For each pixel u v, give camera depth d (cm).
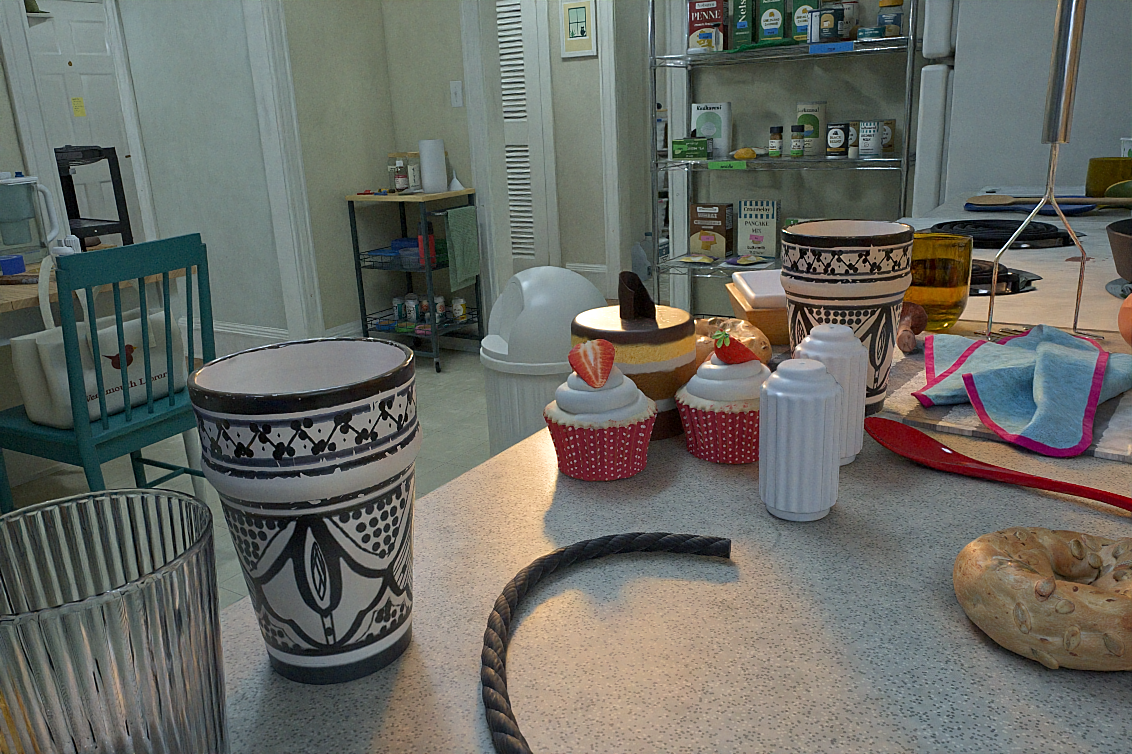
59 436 208.3
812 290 57.3
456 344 446.7
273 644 35.1
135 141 437.3
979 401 59.3
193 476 271.8
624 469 52.9
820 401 44.2
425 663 36.2
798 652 35.7
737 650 36.0
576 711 32.9
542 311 198.7
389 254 409.0
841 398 45.1
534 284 202.4
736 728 31.5
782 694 33.2
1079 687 32.7
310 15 383.4
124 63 425.0
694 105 334.2
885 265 55.9
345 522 32.6
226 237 421.5
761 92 331.9
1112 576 35.7
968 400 61.2
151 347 228.1
